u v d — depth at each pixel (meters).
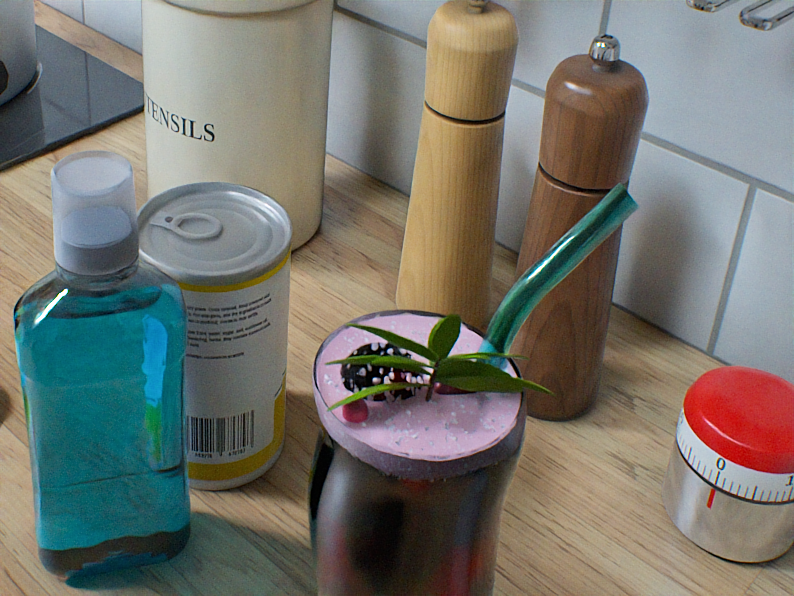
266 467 0.539
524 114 0.663
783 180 0.560
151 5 0.632
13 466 0.540
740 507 0.487
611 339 0.634
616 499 0.533
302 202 0.684
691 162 0.593
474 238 0.601
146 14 0.642
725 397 0.495
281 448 0.551
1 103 0.833
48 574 0.487
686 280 0.619
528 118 0.662
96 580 0.485
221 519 0.516
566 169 0.516
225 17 0.608
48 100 0.846
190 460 0.523
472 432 0.339
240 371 0.500
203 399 0.504
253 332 0.494
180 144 0.655
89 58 0.910
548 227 0.533
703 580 0.495
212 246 0.496
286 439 0.560
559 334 0.551
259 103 0.634
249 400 0.511
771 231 0.573
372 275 0.680
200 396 0.503
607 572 0.497
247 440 0.522
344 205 0.745
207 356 0.492
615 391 0.598
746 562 0.504
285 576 0.490
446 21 0.556
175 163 0.664
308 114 0.658
